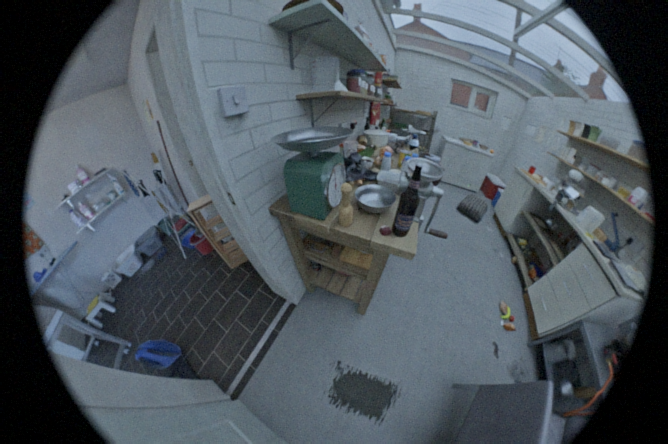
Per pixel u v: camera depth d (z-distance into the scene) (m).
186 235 1.582
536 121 1.146
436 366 0.734
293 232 0.743
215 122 0.311
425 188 0.448
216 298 1.122
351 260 0.833
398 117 2.782
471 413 0.313
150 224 1.546
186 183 1.177
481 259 1.356
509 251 1.382
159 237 1.519
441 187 2.539
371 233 0.503
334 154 0.497
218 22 0.157
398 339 0.922
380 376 0.745
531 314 0.745
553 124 0.828
